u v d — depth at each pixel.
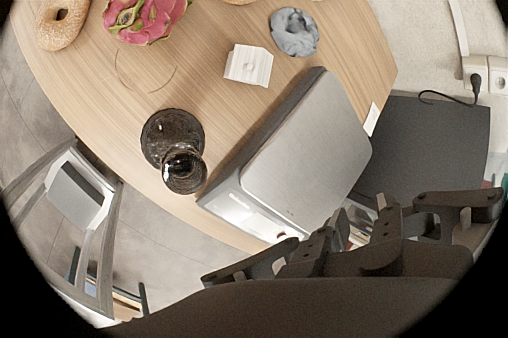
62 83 0.153
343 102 0.281
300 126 0.248
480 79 0.217
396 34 0.413
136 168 0.208
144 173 0.213
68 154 0.642
